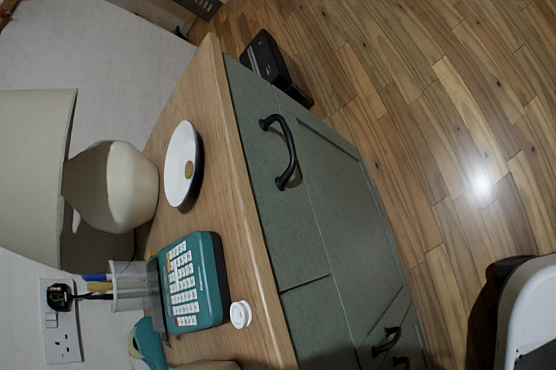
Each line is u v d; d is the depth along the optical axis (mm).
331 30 1221
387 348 364
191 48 1050
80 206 306
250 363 234
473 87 743
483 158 711
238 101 372
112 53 650
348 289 398
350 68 1130
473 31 732
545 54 504
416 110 907
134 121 648
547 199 516
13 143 167
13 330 204
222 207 285
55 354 258
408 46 937
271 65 1003
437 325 760
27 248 200
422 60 893
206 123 330
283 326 233
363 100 1073
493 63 679
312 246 365
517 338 335
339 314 343
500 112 665
